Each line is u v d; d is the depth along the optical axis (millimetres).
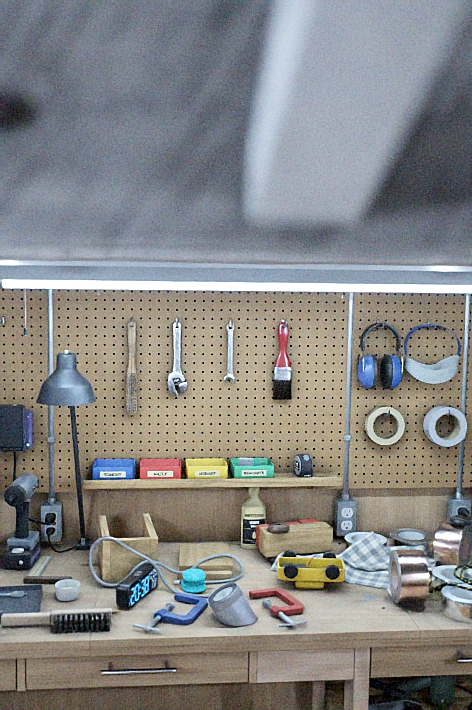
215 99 279
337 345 2425
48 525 2376
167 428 2401
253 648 1853
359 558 2300
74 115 274
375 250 292
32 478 2282
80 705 2492
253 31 278
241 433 2424
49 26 270
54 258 727
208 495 2462
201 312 2375
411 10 190
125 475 2299
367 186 264
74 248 281
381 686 2273
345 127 233
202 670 1930
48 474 2382
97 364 2362
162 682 1923
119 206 278
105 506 2435
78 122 274
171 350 2379
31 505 2413
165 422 2399
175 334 2356
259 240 285
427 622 1928
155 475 2309
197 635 1843
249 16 277
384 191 288
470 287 1919
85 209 276
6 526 2413
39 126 272
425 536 2390
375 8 189
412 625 1910
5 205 273
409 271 1888
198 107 278
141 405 2387
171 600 2032
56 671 1896
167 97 277
